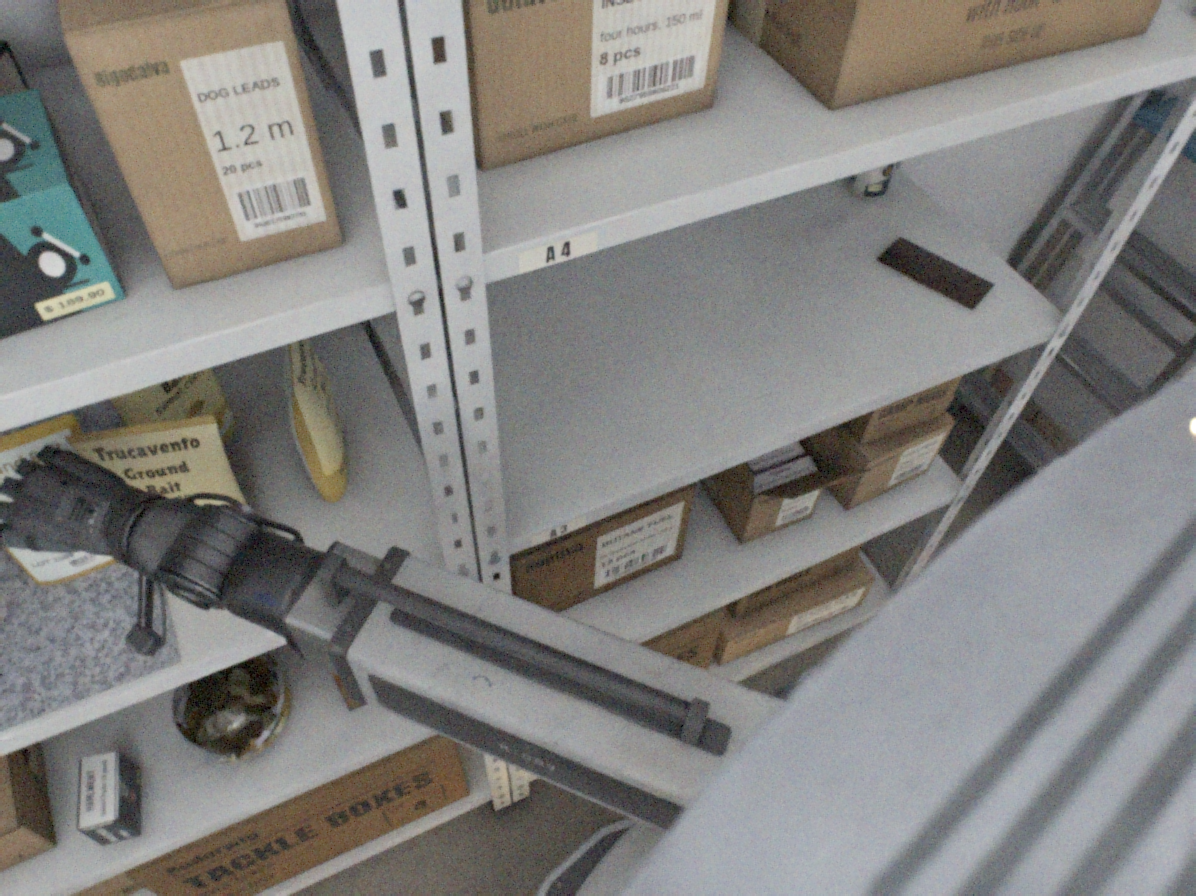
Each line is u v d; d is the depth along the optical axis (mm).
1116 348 2029
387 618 649
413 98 586
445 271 681
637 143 792
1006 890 89
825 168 798
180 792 1242
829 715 123
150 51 530
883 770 110
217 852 1332
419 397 771
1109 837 89
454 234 707
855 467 1371
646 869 113
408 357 730
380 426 1122
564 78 729
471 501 940
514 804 1748
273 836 1383
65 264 609
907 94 858
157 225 614
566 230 715
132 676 908
